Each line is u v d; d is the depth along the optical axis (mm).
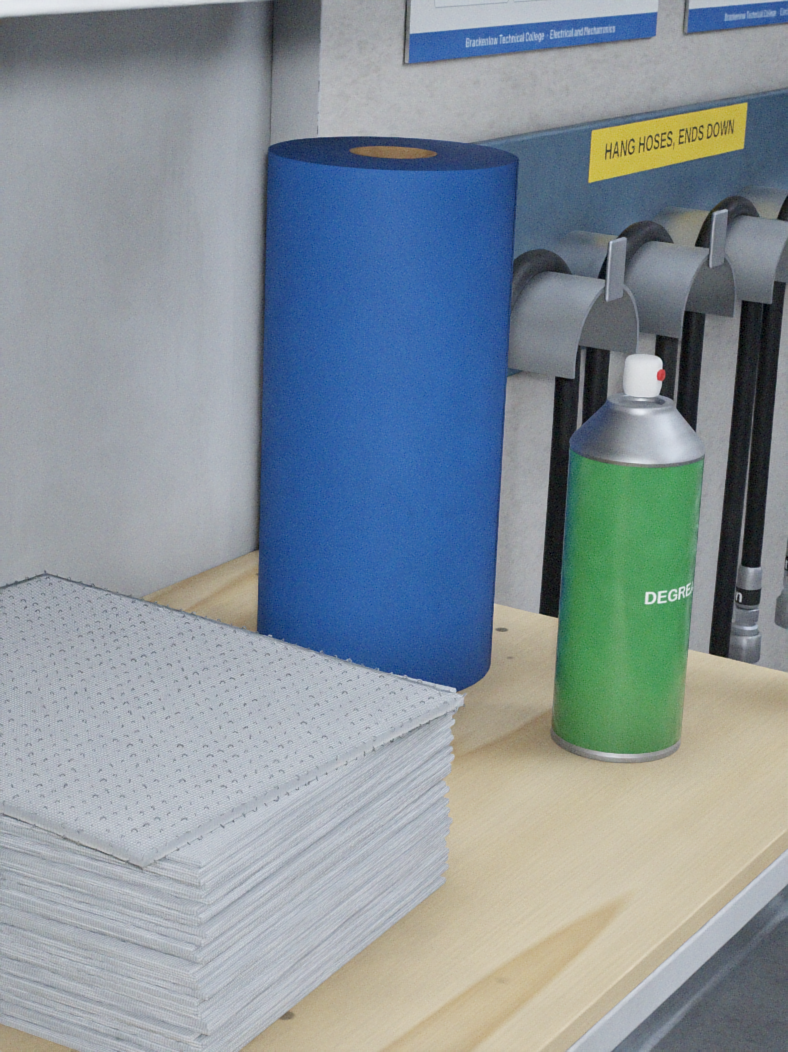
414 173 1079
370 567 1138
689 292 1701
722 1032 2101
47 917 811
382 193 1081
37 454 1201
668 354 1731
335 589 1146
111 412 1250
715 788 1070
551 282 1498
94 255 1210
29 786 811
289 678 927
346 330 1105
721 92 1908
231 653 952
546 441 1746
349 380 1112
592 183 1702
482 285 1116
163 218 1257
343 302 1101
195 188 1277
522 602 1764
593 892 957
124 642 960
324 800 844
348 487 1128
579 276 1510
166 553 1321
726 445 2071
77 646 953
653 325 1617
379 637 1150
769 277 1743
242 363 1353
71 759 834
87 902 798
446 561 1149
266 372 1155
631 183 1761
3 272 1149
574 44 1651
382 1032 837
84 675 920
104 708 887
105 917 796
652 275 1621
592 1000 867
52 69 1152
